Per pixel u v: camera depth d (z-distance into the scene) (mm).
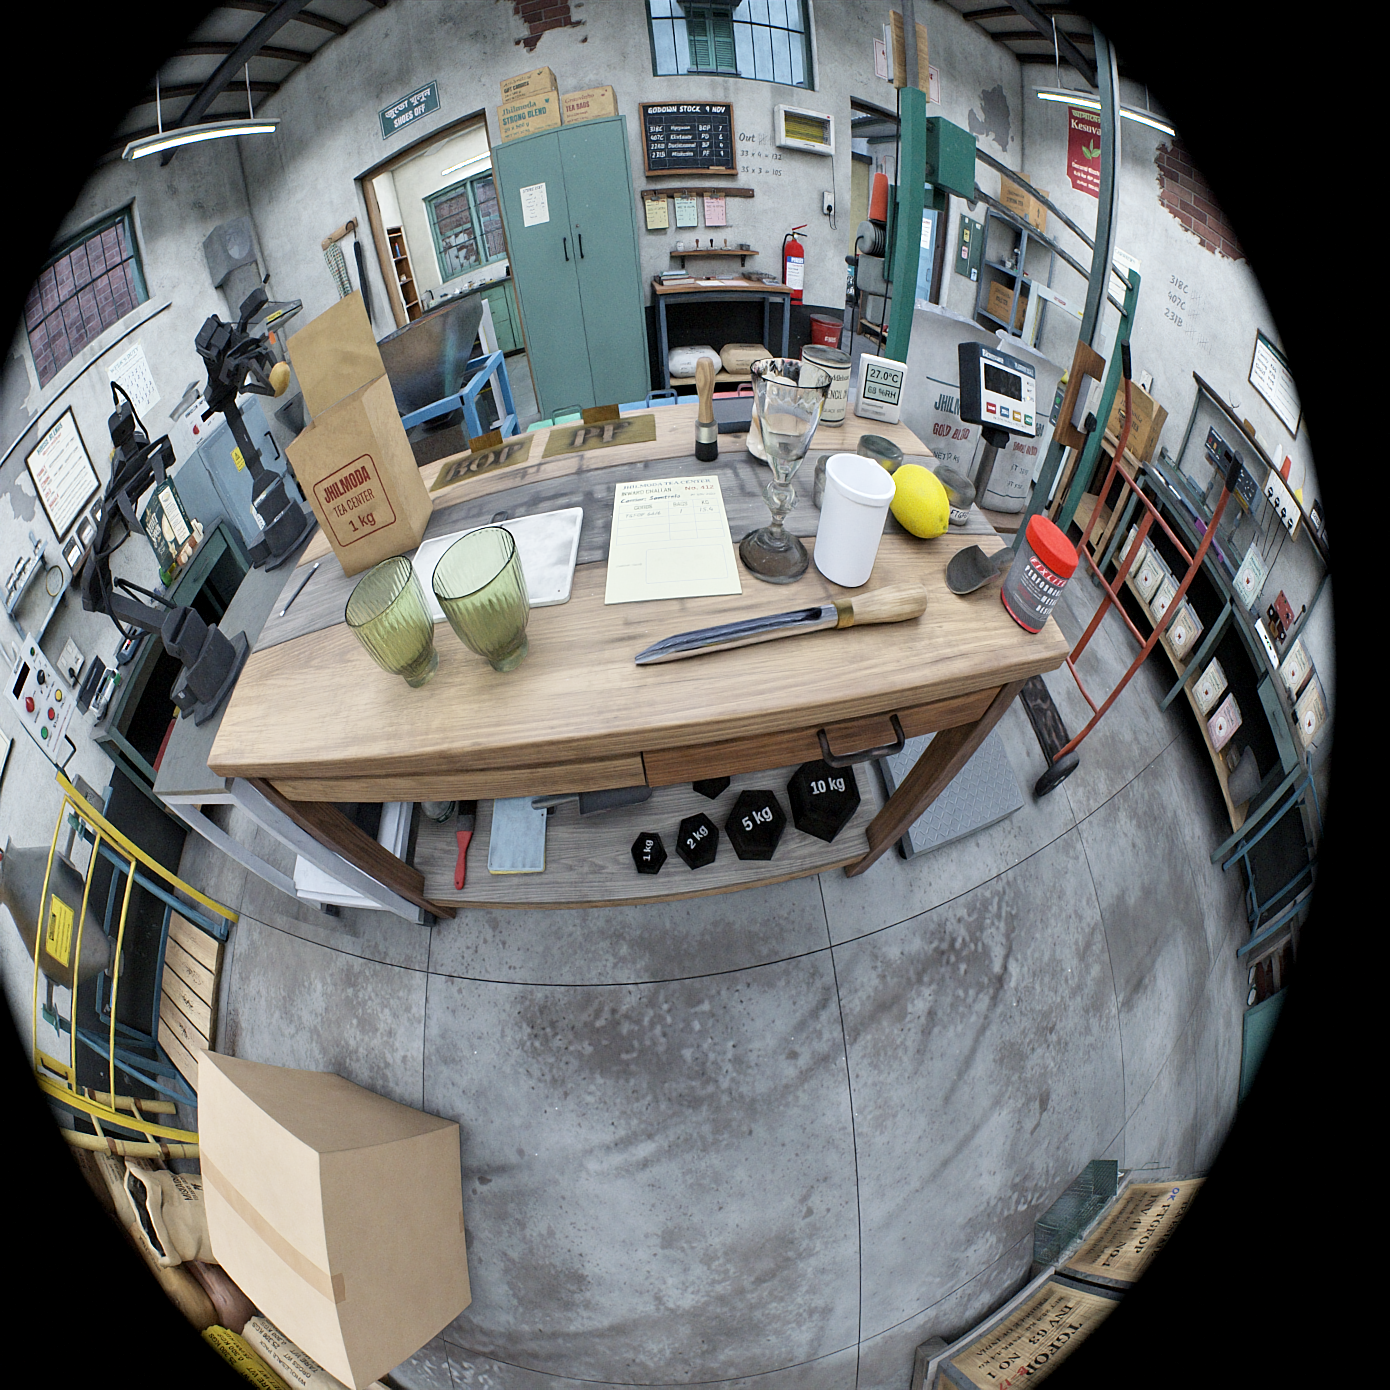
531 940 961
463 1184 585
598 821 941
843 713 342
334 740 358
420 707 368
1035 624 321
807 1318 311
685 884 842
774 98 1235
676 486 518
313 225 1328
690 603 401
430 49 742
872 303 744
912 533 422
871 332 4023
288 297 1609
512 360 4193
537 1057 793
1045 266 1246
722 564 424
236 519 1271
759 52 3133
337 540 481
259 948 888
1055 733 1014
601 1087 749
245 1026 707
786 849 853
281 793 476
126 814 711
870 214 600
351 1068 725
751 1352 274
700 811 929
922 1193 441
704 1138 660
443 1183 527
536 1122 699
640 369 2290
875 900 906
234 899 981
